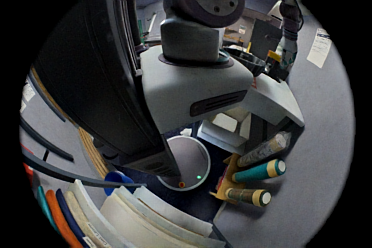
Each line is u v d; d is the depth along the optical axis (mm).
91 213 114
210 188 855
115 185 396
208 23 72
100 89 55
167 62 118
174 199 789
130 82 73
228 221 467
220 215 628
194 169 752
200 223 558
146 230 248
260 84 372
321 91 131
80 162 618
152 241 212
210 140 1000
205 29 73
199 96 106
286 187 235
